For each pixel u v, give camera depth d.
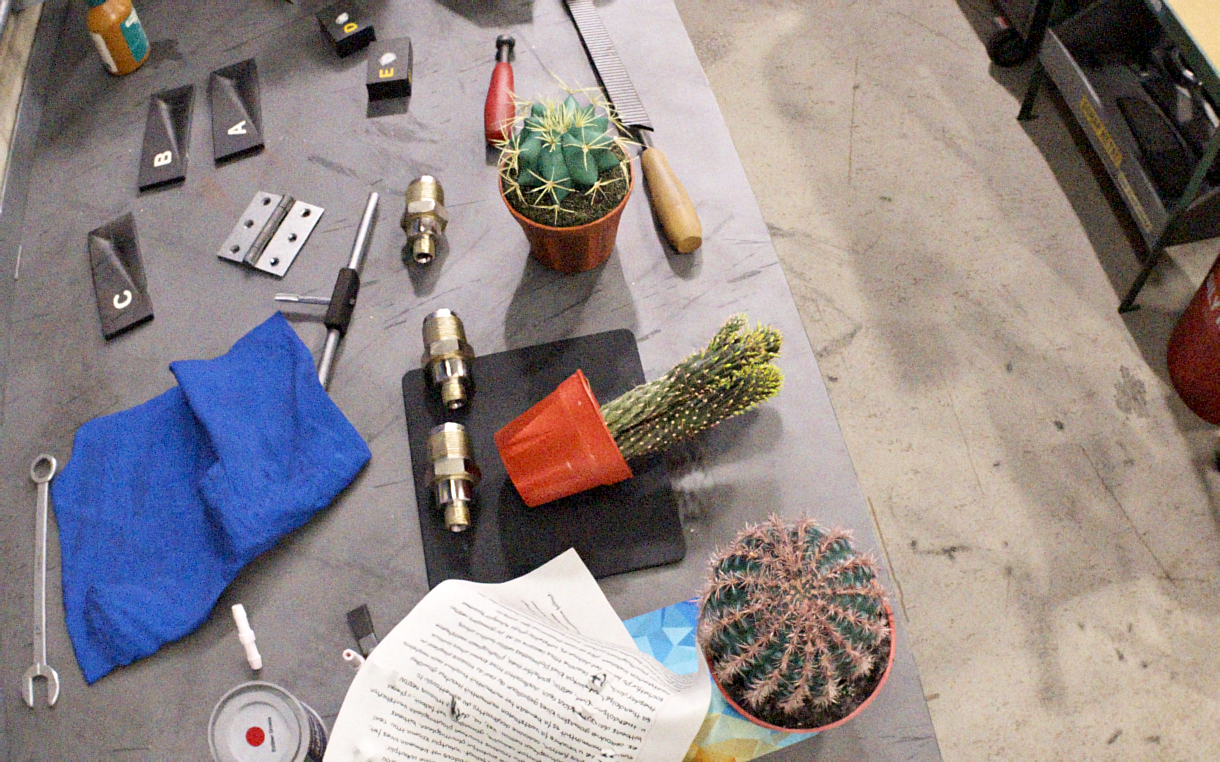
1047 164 2.037
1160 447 1.729
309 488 0.777
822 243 1.965
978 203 1.995
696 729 0.579
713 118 0.947
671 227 0.863
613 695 0.592
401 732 0.633
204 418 0.790
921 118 2.103
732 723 0.700
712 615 0.606
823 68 2.178
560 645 0.632
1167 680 1.531
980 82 2.149
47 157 0.993
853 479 0.780
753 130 2.101
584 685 0.599
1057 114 2.103
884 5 2.272
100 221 0.943
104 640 0.735
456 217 0.910
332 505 0.794
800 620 0.567
